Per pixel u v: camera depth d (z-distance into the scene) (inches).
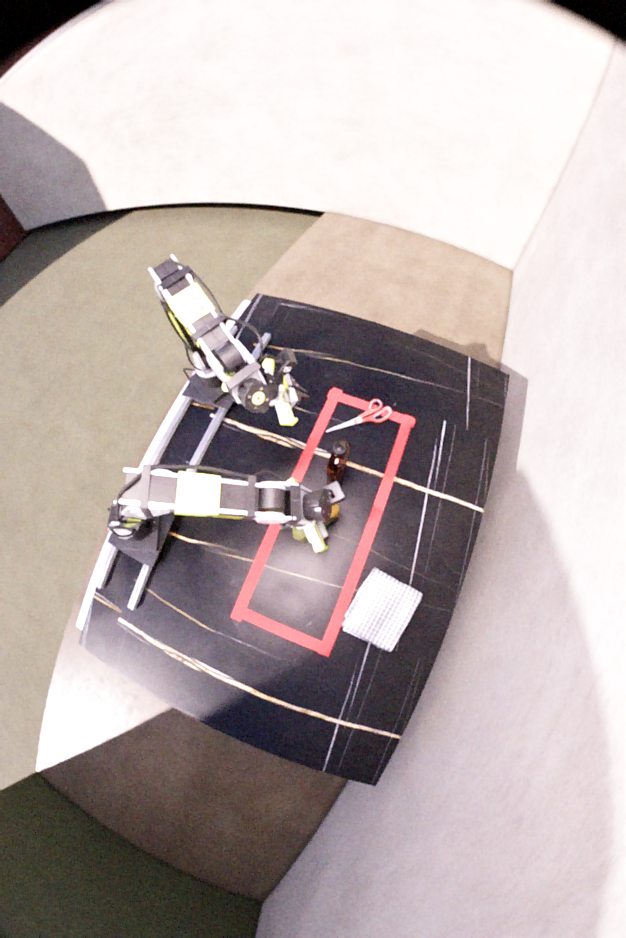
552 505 35.23
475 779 23.86
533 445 46.20
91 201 105.33
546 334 51.36
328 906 25.06
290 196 96.20
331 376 39.18
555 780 15.09
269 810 53.71
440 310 85.06
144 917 23.69
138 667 30.82
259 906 41.74
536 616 29.81
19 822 29.33
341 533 34.54
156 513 20.63
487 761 24.14
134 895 29.57
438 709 40.32
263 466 36.35
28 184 80.64
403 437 37.15
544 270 58.40
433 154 61.86
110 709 58.91
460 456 36.62
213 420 36.94
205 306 21.75
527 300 68.49
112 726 57.78
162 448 36.37
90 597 32.73
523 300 72.24
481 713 30.27
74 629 63.45
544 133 36.98
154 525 32.82
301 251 92.10
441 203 79.45
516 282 84.36
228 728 29.41
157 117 57.39
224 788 55.03
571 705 18.61
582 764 13.82
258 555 34.00
